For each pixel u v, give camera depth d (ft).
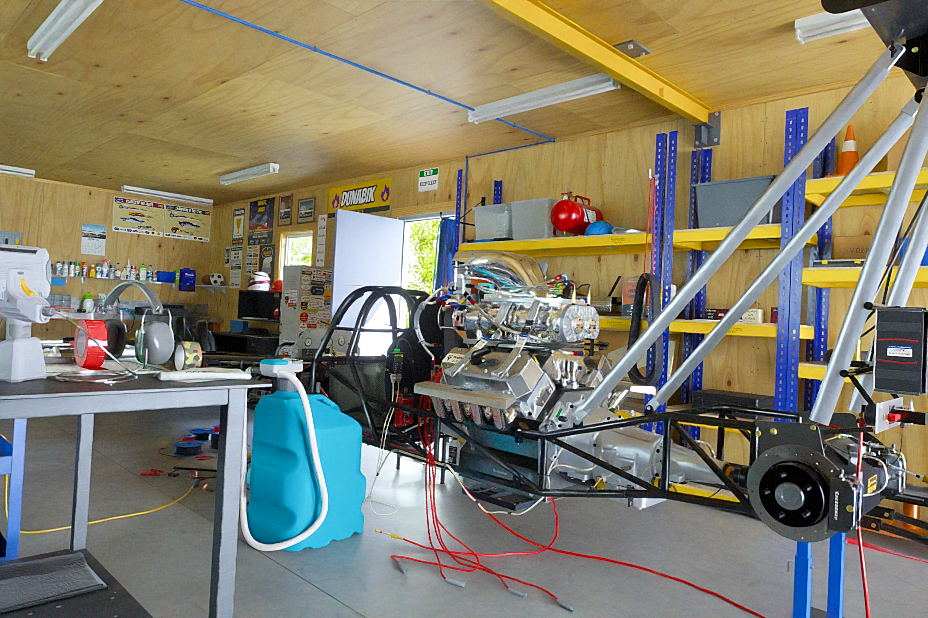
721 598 8.253
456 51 12.124
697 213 13.056
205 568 8.401
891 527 6.412
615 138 16.255
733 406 8.615
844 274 10.862
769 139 13.572
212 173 24.726
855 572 9.400
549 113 15.505
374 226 21.151
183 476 12.754
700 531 10.928
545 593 8.153
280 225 28.016
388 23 11.087
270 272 28.542
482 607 7.673
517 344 9.310
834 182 11.040
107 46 12.721
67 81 14.921
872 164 7.652
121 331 5.630
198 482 12.058
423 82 13.841
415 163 21.395
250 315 28.871
